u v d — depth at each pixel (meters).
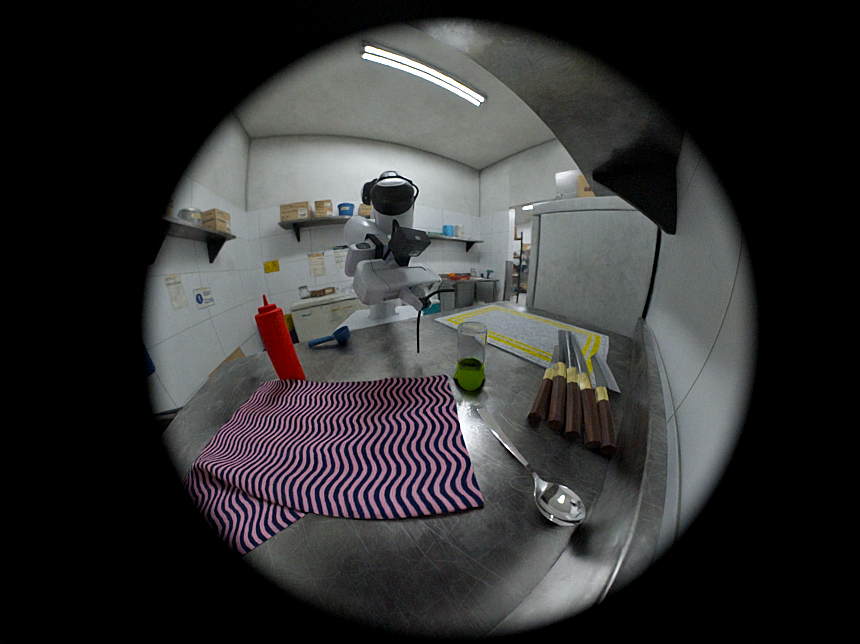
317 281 1.739
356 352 0.402
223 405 0.159
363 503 0.107
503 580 0.051
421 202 2.144
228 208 0.641
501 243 2.584
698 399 0.059
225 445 0.102
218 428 0.117
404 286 0.293
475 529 0.095
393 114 1.034
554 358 0.346
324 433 0.178
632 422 0.128
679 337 0.136
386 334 0.512
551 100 0.121
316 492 0.104
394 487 0.129
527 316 0.672
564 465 0.142
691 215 0.100
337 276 1.872
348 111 0.838
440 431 0.201
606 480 0.100
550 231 0.734
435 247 2.534
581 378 0.238
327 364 0.342
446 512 0.111
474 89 0.741
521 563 0.062
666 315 0.217
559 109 0.134
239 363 0.294
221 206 0.547
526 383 0.293
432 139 1.565
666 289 0.245
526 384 0.290
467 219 2.675
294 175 1.104
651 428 0.081
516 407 0.240
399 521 0.100
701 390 0.059
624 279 0.504
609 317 0.595
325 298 1.365
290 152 0.941
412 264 0.357
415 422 0.207
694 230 0.098
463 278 2.336
